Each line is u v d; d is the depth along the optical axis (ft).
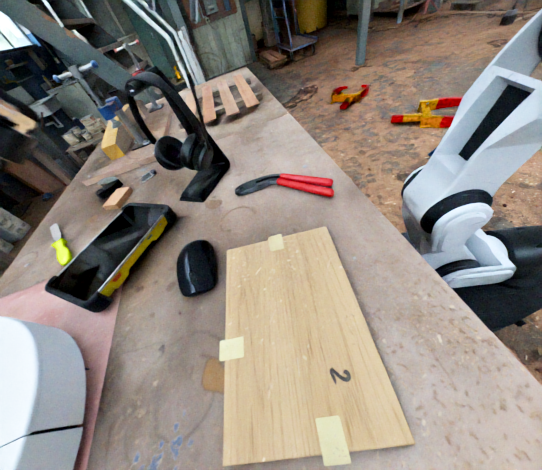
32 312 1.247
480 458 0.531
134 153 2.343
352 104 7.681
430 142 5.314
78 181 2.389
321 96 8.837
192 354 0.866
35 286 1.393
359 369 0.674
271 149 1.771
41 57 11.411
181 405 0.762
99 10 18.550
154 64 13.936
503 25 8.830
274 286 0.930
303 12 17.314
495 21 9.330
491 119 1.376
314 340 0.757
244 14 14.156
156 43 13.257
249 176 1.595
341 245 1.019
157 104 3.553
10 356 0.775
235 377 0.745
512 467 0.511
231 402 0.702
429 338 0.708
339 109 7.685
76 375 0.824
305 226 1.150
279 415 0.651
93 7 18.364
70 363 0.838
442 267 2.324
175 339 0.926
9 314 1.285
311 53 13.618
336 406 0.632
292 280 0.927
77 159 7.887
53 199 7.102
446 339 0.696
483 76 1.305
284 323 0.820
